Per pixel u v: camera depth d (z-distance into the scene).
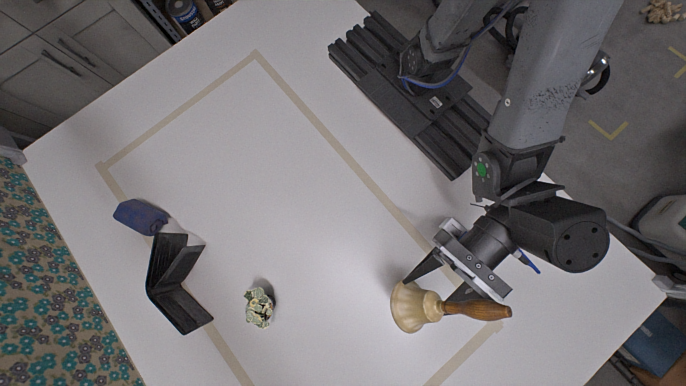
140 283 0.557
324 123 0.617
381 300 0.526
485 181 0.326
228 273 0.552
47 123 1.228
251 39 0.678
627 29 1.607
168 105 0.647
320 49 0.661
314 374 0.504
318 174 0.590
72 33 1.047
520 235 0.297
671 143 1.443
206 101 0.645
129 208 0.538
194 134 0.627
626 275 0.515
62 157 0.630
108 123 0.644
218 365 0.515
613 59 1.569
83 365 0.452
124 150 0.626
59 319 0.470
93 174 0.617
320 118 0.620
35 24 0.961
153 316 0.541
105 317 0.541
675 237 1.181
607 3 0.189
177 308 0.482
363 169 0.587
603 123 1.486
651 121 1.475
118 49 1.198
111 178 0.612
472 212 0.555
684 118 1.470
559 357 0.490
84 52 1.117
